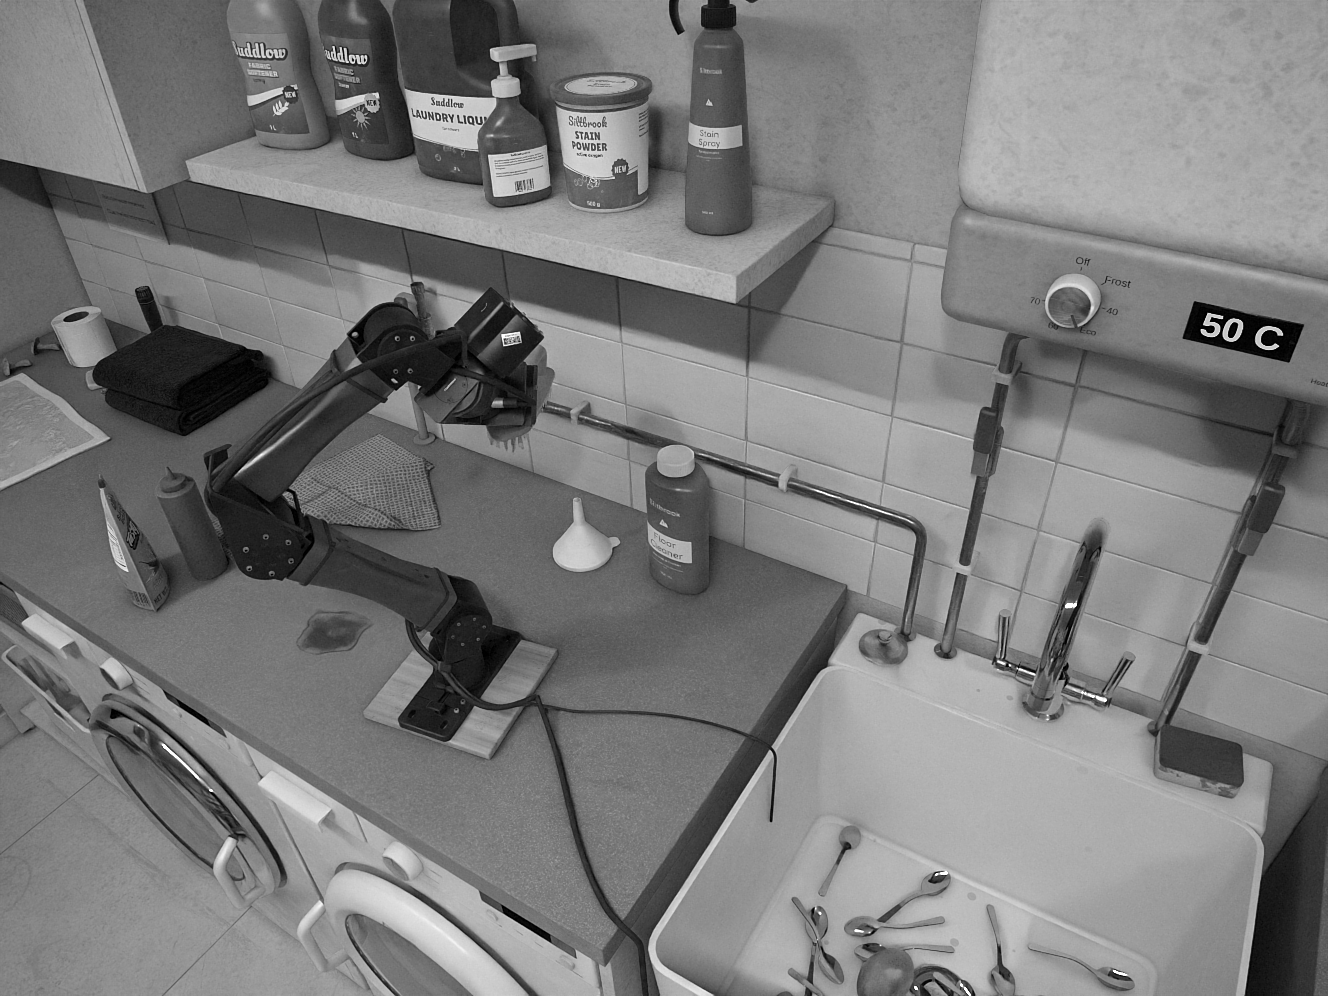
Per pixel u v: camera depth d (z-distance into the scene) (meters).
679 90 1.090
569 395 1.463
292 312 1.741
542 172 1.060
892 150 0.996
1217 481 0.995
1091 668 1.216
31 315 2.056
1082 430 1.047
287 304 1.736
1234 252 0.620
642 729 1.158
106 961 1.835
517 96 1.015
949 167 0.974
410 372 0.909
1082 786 1.160
